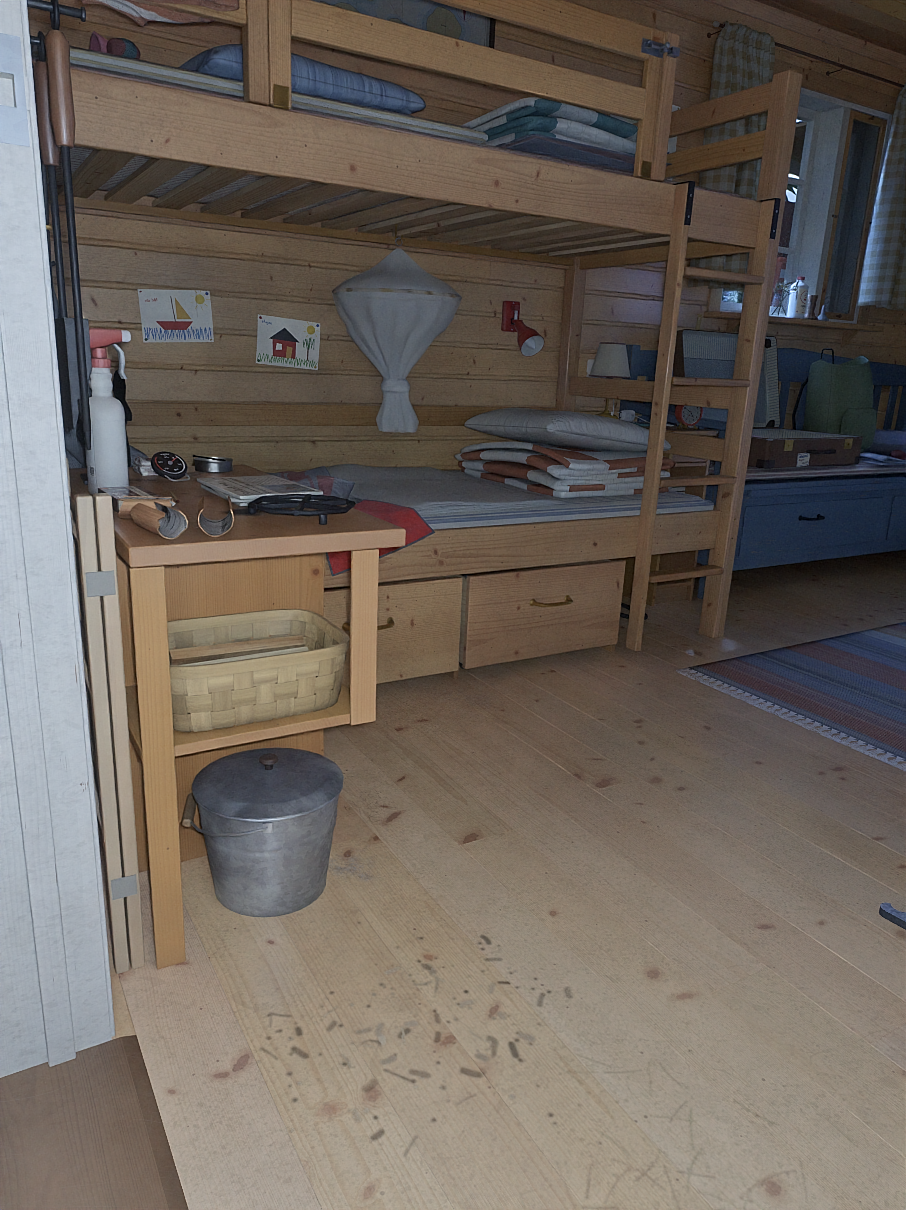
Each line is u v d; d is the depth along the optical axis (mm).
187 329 2558
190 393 2616
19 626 856
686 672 2422
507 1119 968
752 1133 964
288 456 2829
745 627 2881
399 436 3019
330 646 1208
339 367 2836
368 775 1748
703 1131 963
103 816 1093
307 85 1923
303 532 1131
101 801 1088
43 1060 1008
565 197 2042
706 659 2543
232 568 1331
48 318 814
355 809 1614
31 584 861
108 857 1110
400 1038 1076
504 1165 912
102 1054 1025
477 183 1917
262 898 1279
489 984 1176
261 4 1597
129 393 2528
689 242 2594
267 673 1164
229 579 1334
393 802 1646
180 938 1179
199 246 2517
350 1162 908
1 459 808
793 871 1476
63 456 852
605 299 3309
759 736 2020
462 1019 1111
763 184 2389
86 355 1058
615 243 2684
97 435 1290
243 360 2670
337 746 1871
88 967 1006
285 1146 923
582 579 2395
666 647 2637
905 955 1273
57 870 955
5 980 958
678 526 2535
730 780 1795
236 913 1301
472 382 3108
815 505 3313
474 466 2889
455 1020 1109
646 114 2095
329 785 1302
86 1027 1025
